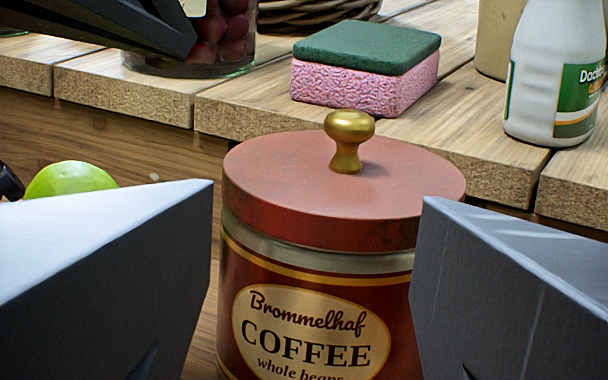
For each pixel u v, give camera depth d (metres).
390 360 0.365
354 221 0.338
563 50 0.454
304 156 0.394
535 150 0.470
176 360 0.071
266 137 0.414
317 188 0.361
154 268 0.060
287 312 0.356
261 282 0.359
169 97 0.526
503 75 0.593
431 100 0.542
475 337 0.061
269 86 0.543
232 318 0.379
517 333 0.052
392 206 0.350
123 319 0.053
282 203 0.345
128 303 0.054
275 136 0.416
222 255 0.382
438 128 0.492
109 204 0.060
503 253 0.056
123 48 0.337
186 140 0.535
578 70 0.457
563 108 0.463
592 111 0.483
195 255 0.074
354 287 0.348
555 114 0.465
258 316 0.365
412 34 0.558
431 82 0.558
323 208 0.343
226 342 0.387
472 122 0.507
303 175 0.373
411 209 0.348
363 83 0.497
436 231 0.073
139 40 0.325
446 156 0.461
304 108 0.507
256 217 0.352
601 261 0.052
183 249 0.069
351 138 0.368
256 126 0.505
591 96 0.474
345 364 0.360
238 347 0.379
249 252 0.360
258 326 0.366
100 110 0.558
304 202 0.347
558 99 0.461
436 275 0.072
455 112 0.523
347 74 0.499
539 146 0.477
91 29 0.326
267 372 0.370
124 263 0.052
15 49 0.591
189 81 0.541
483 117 0.518
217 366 0.405
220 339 0.395
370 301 0.351
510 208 0.457
